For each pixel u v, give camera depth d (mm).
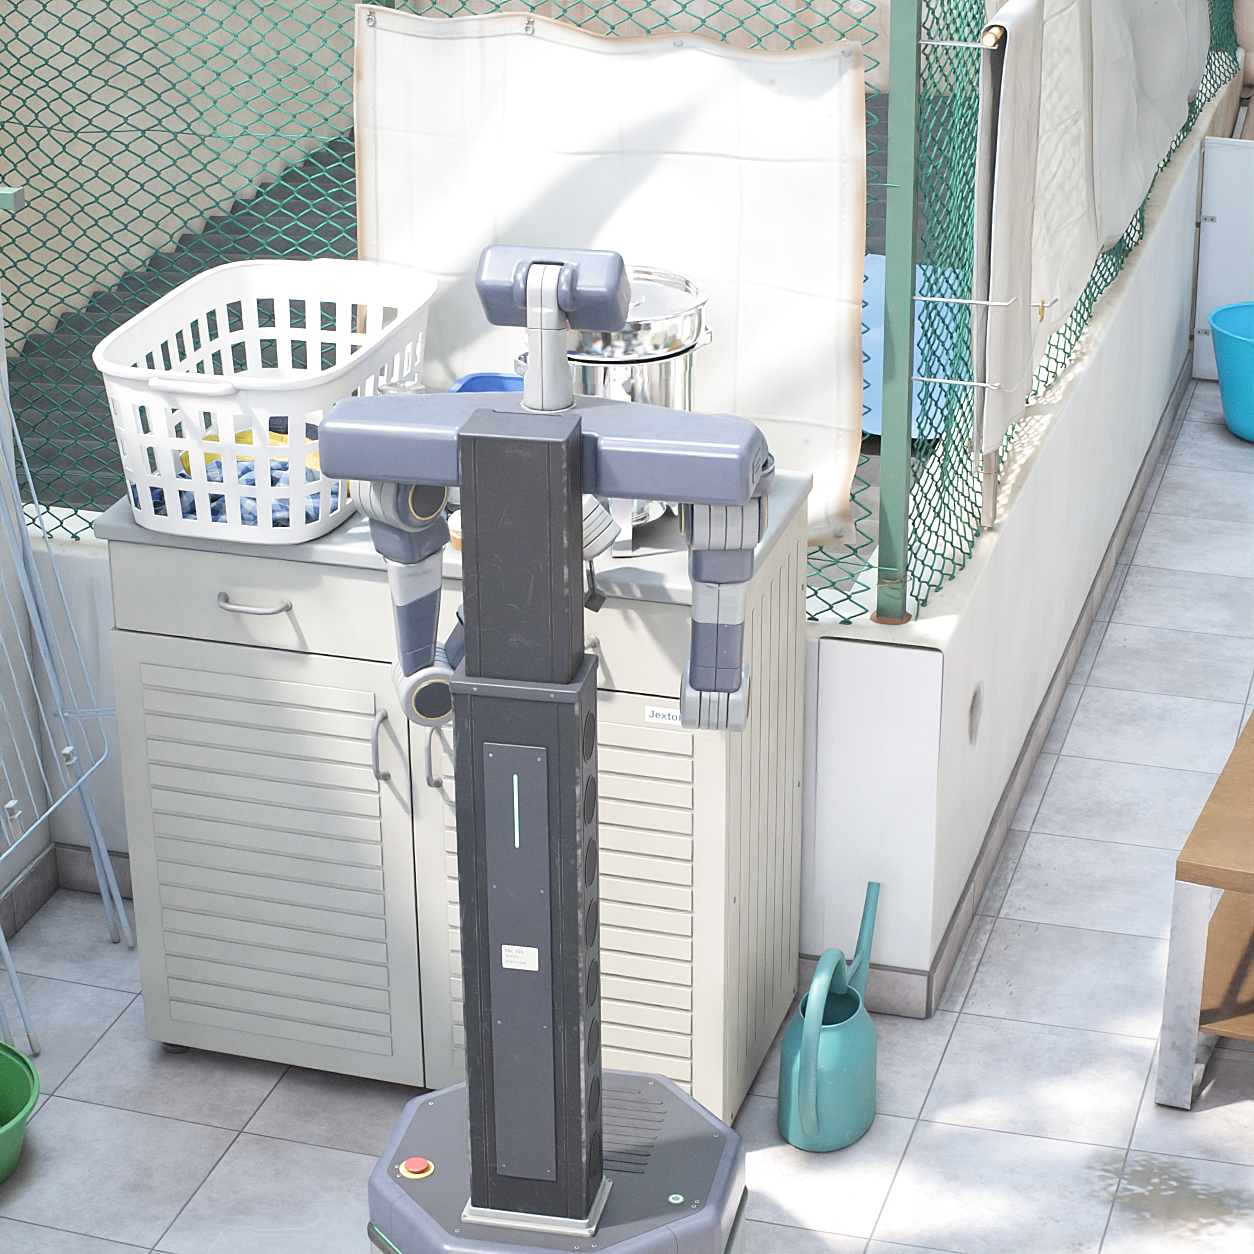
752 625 4268
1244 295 7650
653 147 4468
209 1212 4360
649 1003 4415
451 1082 4586
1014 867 5333
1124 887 5257
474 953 3749
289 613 4336
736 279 4515
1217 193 7564
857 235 4435
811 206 4438
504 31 4495
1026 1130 4546
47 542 4858
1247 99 8530
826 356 4517
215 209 8017
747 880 4428
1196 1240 4262
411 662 3889
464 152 4587
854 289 4459
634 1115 4148
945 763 4745
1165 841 5415
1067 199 5659
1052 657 5826
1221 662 6138
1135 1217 4323
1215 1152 4475
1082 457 5913
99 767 5166
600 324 3621
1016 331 4694
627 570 4168
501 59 4514
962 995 4925
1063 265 5707
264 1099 4651
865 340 6250
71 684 5113
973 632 4858
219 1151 4511
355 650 4327
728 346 4558
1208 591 6484
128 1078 4702
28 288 7023
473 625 3580
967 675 4852
